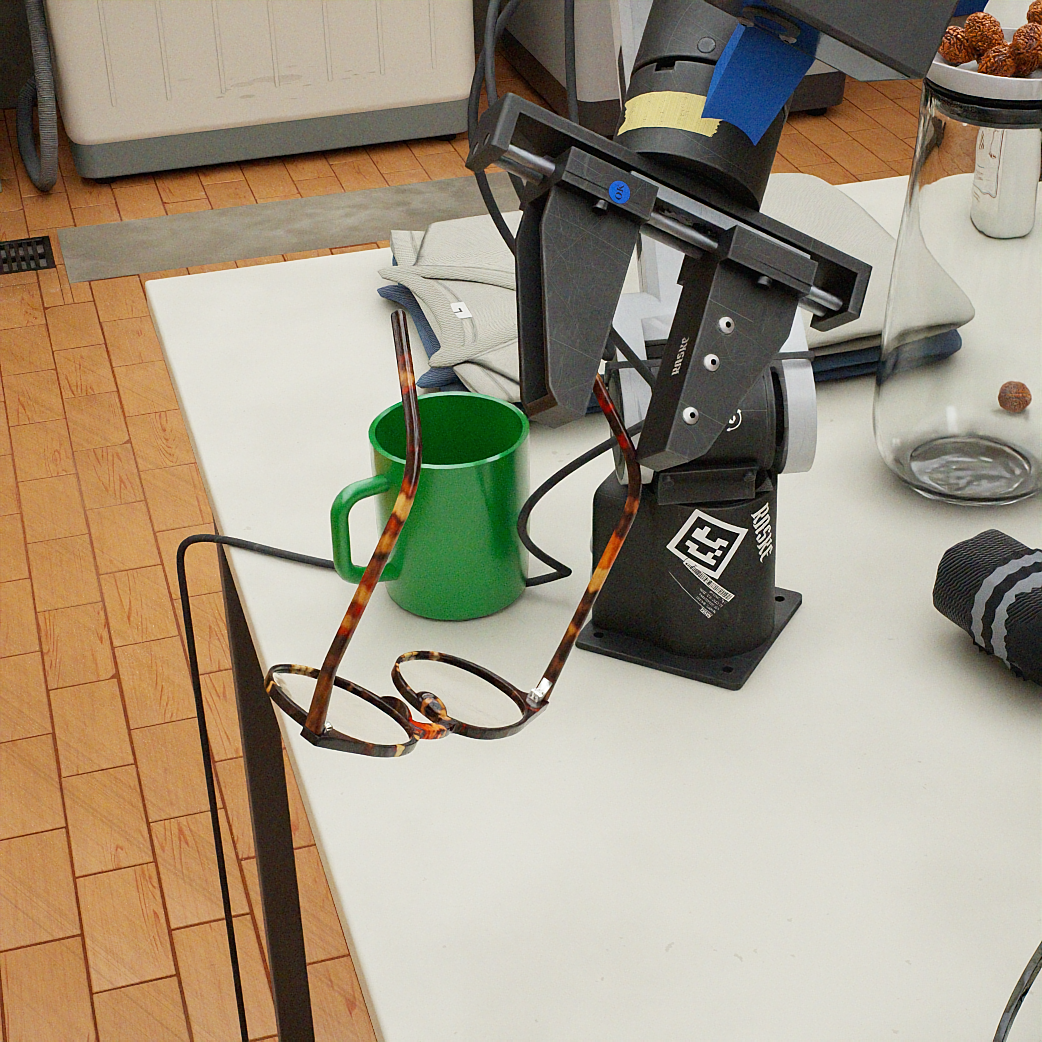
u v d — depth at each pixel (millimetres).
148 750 2169
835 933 805
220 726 2204
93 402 2897
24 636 2370
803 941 802
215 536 1083
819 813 871
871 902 821
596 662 975
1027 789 882
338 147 3724
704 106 667
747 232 677
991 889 826
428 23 3646
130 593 2446
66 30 3469
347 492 966
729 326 675
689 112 667
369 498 1121
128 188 3641
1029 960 789
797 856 847
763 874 837
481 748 918
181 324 1330
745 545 939
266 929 1663
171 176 3688
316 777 903
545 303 650
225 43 3556
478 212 3497
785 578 1037
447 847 858
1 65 4006
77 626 2385
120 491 2668
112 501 2645
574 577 1043
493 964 795
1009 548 954
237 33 3554
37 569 2500
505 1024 767
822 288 722
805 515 1092
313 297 1362
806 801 878
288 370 1265
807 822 866
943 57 1015
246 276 1396
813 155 3693
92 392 2925
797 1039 756
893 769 896
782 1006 771
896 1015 765
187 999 1839
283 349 1292
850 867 840
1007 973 783
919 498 1105
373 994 783
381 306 1346
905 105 3918
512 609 1018
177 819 2065
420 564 991
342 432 1191
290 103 3646
